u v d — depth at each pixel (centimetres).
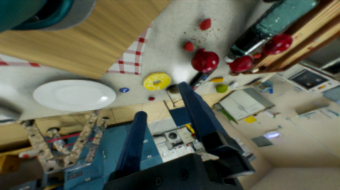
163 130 434.8
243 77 60.7
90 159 134.9
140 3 16.6
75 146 111.1
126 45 21.5
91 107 35.4
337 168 186.1
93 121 132.3
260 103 232.8
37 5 6.0
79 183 142.4
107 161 166.2
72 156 105.0
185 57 31.8
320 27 41.2
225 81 57.0
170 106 235.8
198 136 6.7
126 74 29.9
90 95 31.4
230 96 286.1
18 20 5.8
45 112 32.0
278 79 228.8
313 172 199.4
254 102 240.6
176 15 21.1
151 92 42.1
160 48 26.3
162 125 358.2
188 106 9.3
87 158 135.1
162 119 299.5
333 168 189.8
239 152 5.9
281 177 221.3
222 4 22.3
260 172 254.3
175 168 5.1
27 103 27.2
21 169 167.9
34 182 126.3
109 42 20.0
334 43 164.1
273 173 247.3
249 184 229.9
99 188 141.9
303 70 171.0
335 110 177.9
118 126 213.3
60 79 24.5
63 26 13.0
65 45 18.1
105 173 155.7
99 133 158.1
